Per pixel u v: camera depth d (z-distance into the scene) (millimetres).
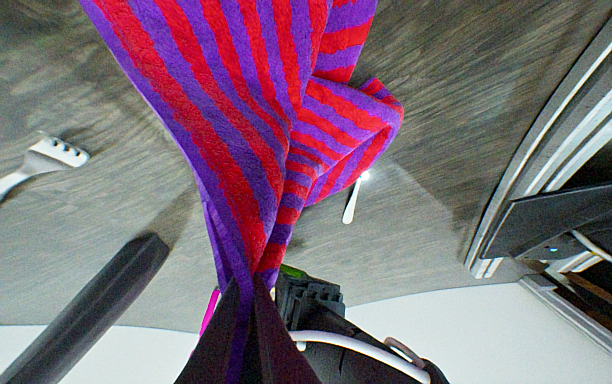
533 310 518
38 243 272
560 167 234
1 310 361
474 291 566
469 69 177
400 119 144
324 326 169
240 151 83
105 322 229
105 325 231
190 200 249
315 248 368
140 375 504
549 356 473
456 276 525
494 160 253
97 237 278
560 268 421
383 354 116
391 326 575
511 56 176
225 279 68
